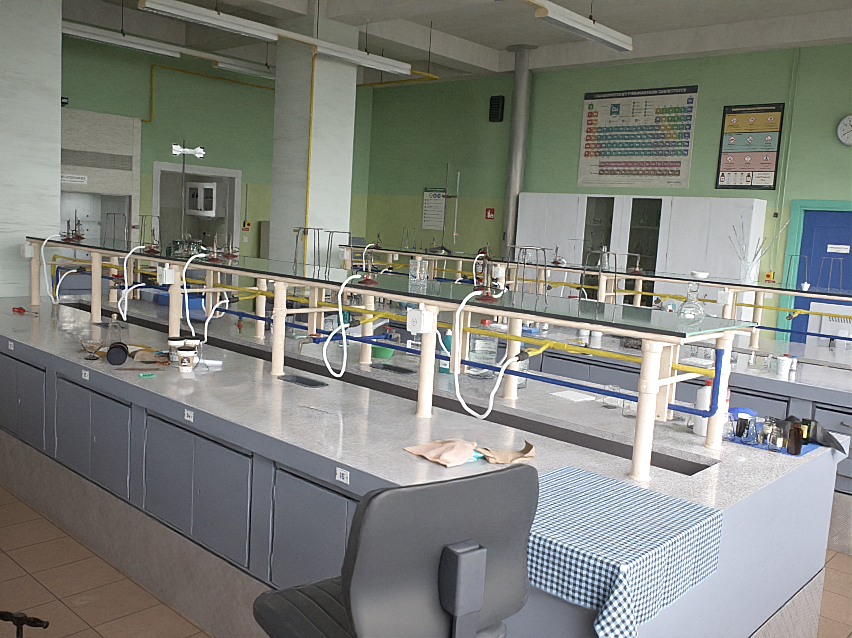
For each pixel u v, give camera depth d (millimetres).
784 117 8032
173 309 4310
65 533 3891
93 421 3663
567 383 2975
